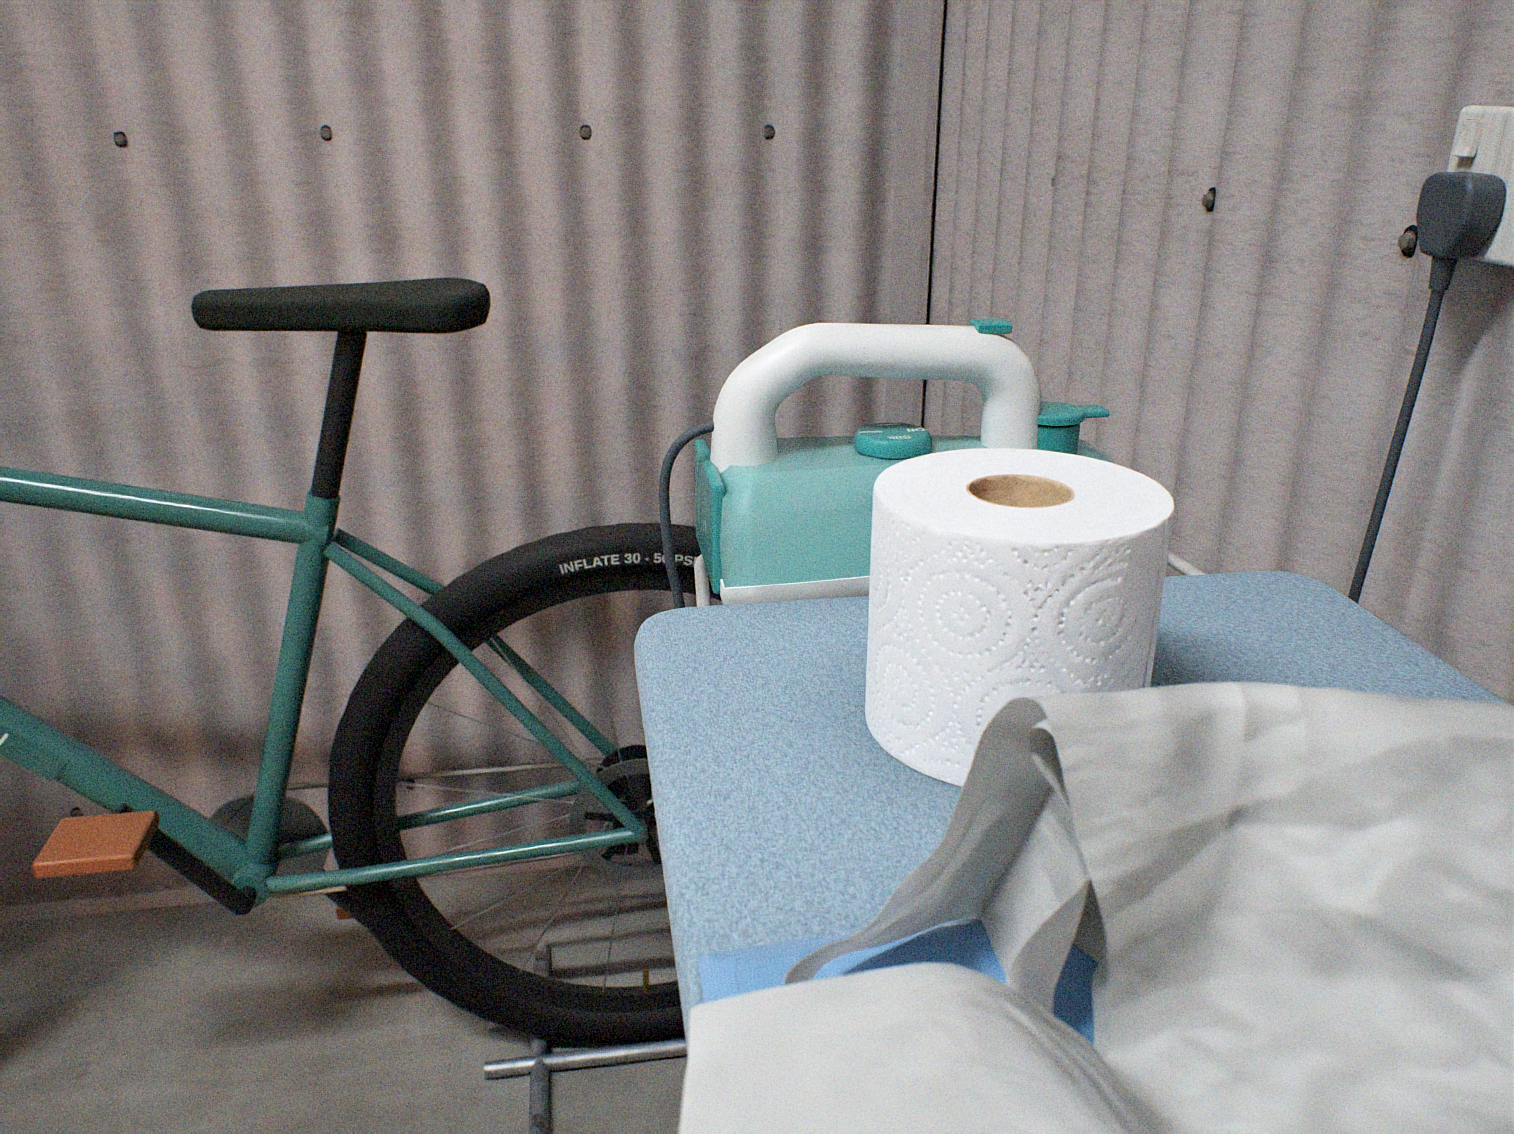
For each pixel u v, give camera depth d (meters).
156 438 1.559
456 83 1.466
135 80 1.402
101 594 1.624
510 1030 1.570
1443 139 0.660
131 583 1.631
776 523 0.650
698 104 1.511
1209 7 0.887
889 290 1.619
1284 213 0.803
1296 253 0.803
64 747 1.287
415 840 1.848
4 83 1.387
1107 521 0.453
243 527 1.221
